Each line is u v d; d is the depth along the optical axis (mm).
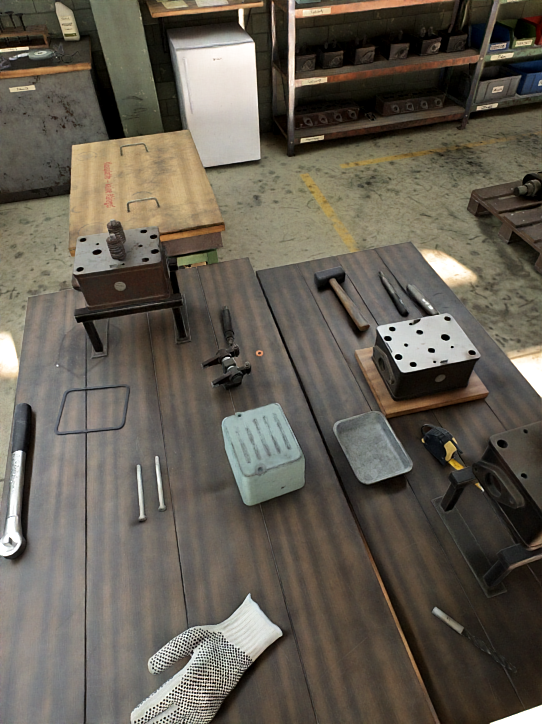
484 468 813
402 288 1478
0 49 3163
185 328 1290
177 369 1197
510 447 789
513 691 778
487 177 3543
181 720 684
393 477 1041
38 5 3229
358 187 3513
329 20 3736
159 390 1153
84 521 934
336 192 3474
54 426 1091
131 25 3149
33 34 3145
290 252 2987
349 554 874
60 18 3207
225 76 3302
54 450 1047
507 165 3657
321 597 826
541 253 2714
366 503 1002
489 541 941
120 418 1100
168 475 997
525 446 789
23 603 837
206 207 1710
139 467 1003
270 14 3569
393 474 1013
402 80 4215
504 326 2475
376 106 4103
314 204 3371
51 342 1279
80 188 1836
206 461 1015
